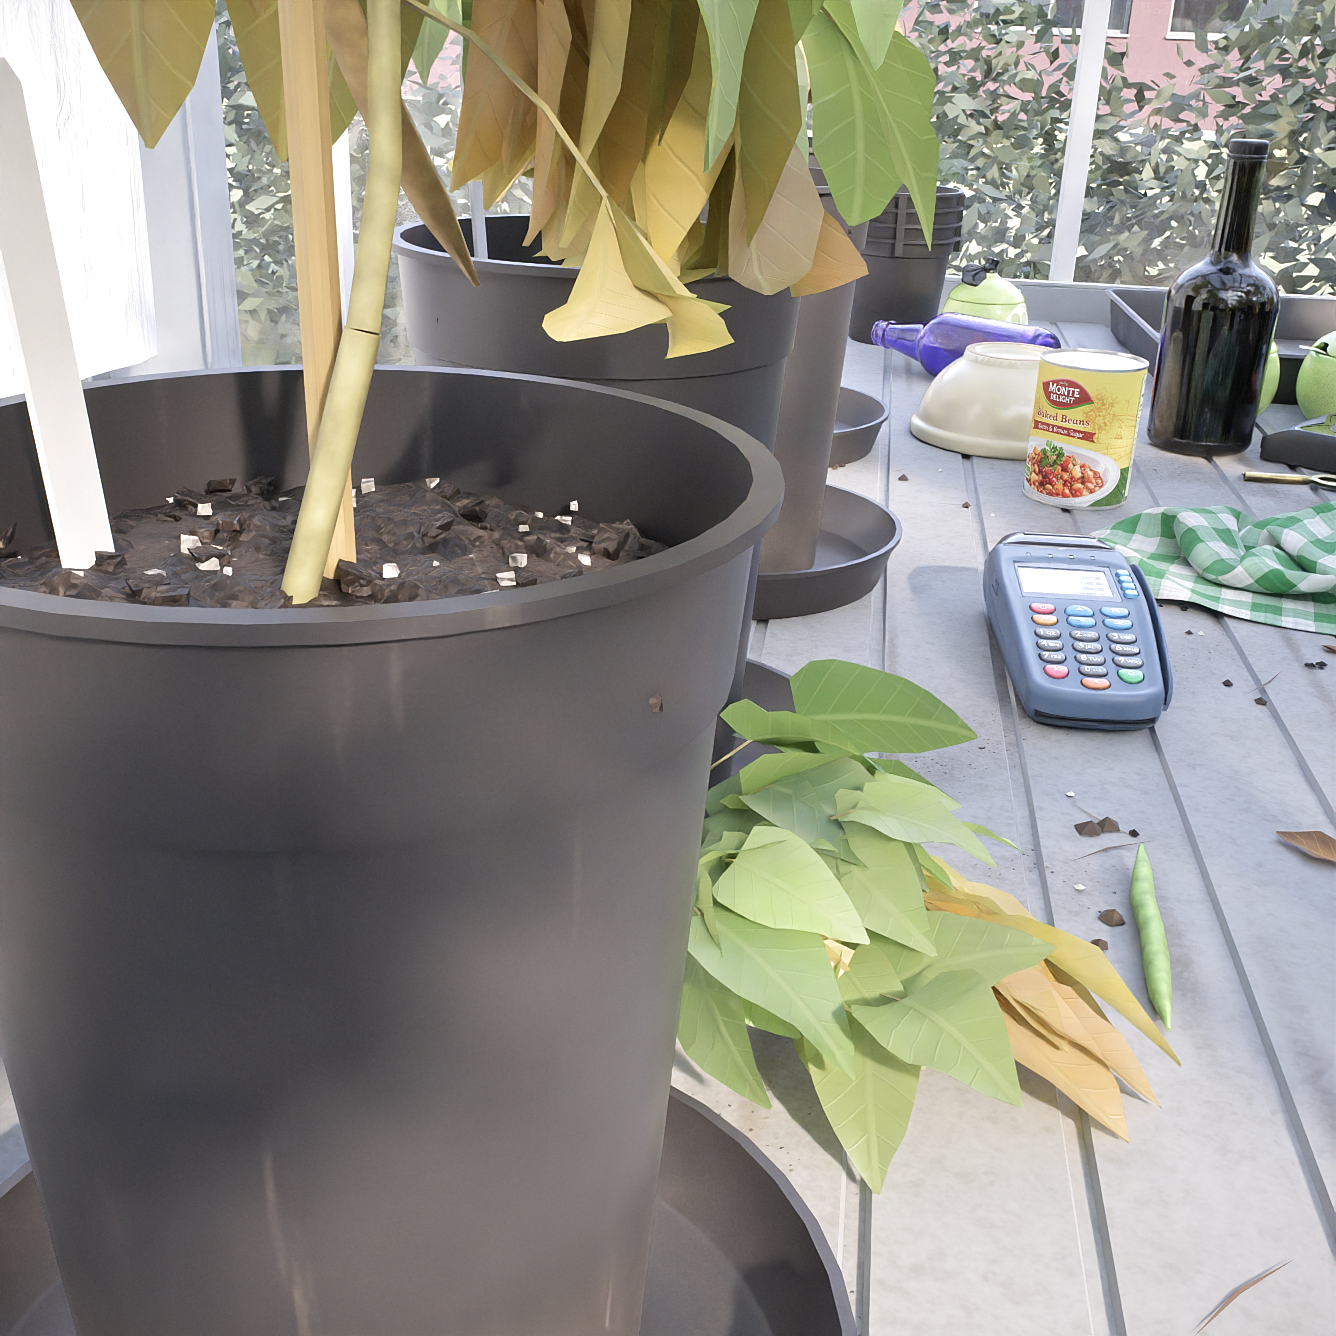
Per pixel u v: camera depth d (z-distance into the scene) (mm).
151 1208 247
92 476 271
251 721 198
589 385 321
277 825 206
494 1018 236
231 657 193
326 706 198
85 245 1910
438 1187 246
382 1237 247
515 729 211
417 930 222
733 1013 438
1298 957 548
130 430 311
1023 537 840
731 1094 466
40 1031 241
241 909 215
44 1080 247
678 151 260
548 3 251
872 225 1573
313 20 230
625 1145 277
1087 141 2277
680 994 294
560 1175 262
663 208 263
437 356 524
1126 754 702
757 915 450
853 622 849
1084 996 489
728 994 439
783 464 853
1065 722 718
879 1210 422
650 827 246
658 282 236
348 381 242
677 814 254
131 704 198
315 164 238
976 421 1201
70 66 1834
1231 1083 479
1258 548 929
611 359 498
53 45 1806
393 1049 230
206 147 2381
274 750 200
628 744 227
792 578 828
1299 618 876
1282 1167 444
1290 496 1126
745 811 496
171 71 276
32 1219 379
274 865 211
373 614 192
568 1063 251
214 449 324
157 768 202
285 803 204
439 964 226
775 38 247
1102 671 728
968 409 1205
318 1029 225
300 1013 224
